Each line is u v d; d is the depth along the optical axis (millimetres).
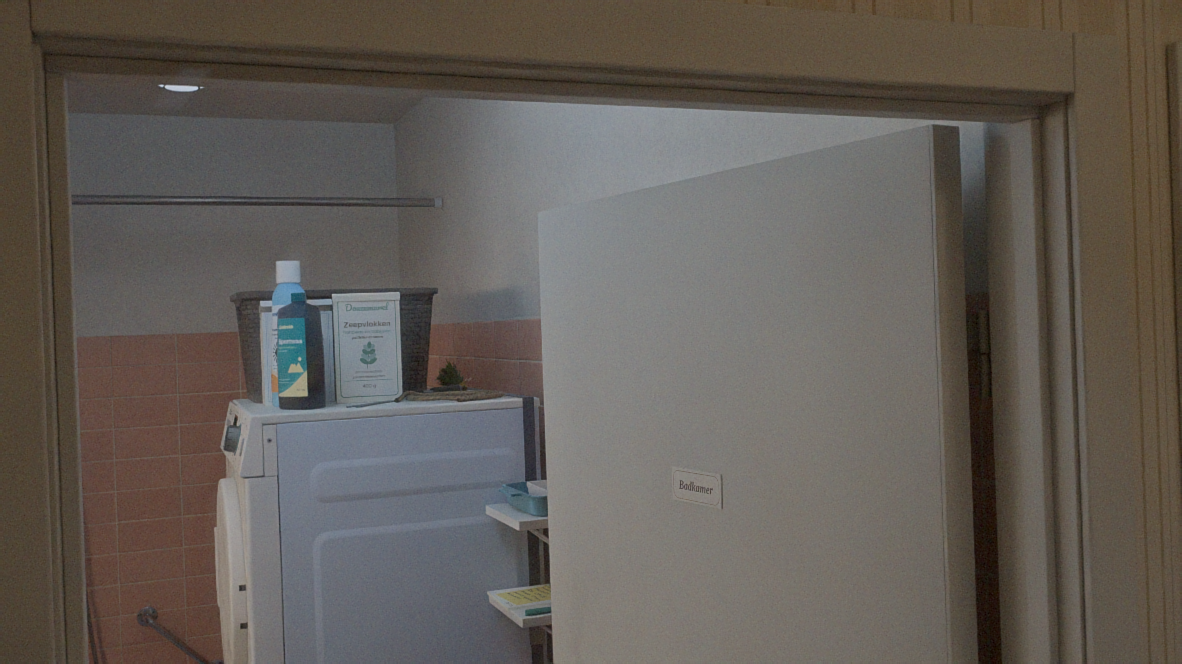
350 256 3923
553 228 1801
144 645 3647
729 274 1407
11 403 688
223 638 2360
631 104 916
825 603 1274
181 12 729
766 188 1340
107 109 3561
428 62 803
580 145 2296
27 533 691
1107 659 1027
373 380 2361
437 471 2223
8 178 689
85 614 750
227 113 3694
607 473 1680
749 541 1390
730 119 1707
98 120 3620
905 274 1153
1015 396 1099
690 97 914
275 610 2103
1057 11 1029
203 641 3716
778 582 1344
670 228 1516
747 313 1379
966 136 1219
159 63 760
